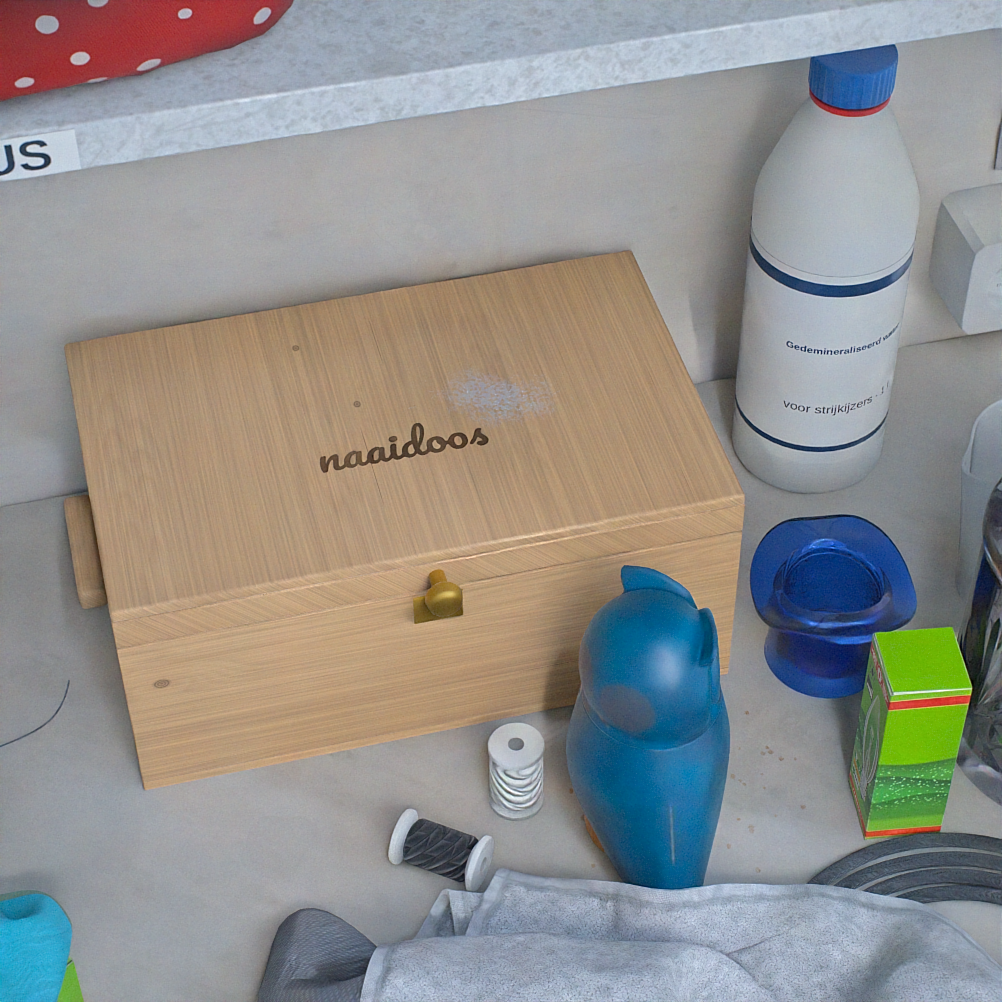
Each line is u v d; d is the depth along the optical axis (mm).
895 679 1002
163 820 1086
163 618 1016
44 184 1103
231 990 1019
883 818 1062
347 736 1107
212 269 1165
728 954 1025
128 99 735
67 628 1173
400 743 1118
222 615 1025
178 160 1112
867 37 780
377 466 1071
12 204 1106
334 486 1062
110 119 728
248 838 1078
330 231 1166
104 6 717
